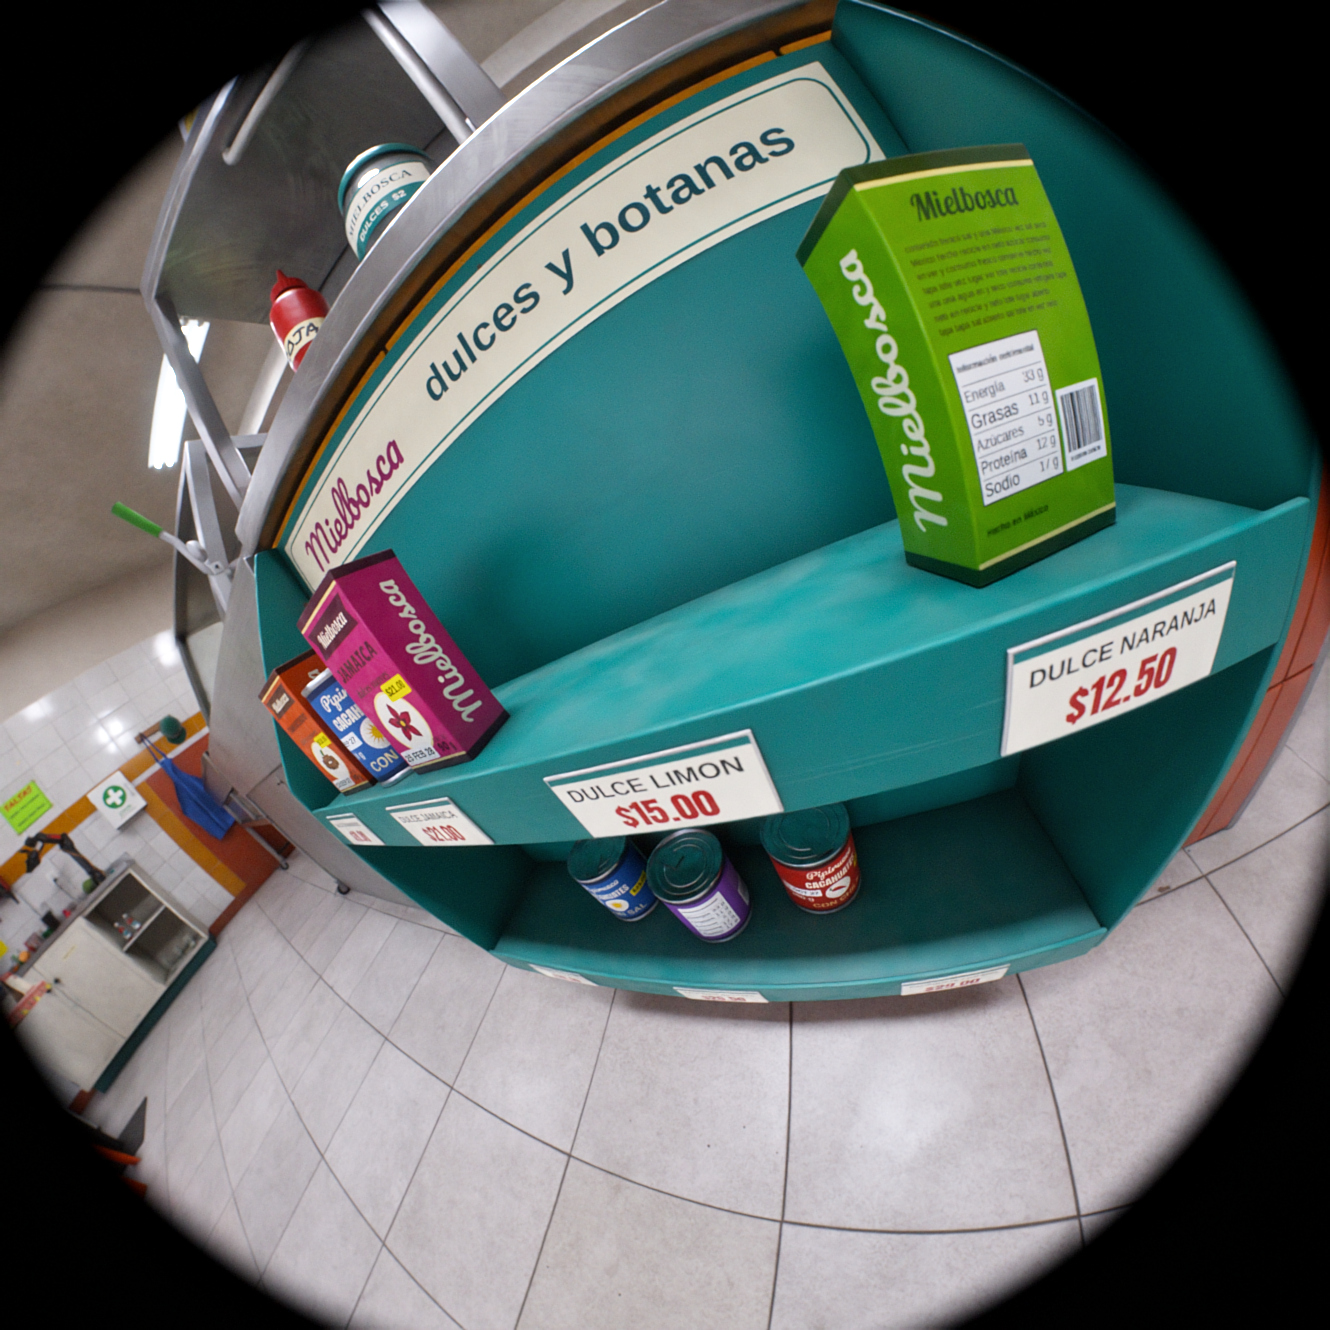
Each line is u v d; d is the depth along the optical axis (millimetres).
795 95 59
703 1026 435
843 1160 211
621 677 167
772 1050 364
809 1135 252
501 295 143
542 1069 453
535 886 436
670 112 75
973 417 62
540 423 182
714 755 96
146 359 681
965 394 59
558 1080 428
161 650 1807
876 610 103
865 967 197
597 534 212
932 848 239
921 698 74
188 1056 609
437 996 668
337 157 139
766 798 101
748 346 140
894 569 119
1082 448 57
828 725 84
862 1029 333
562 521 212
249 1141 328
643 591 225
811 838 230
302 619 152
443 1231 214
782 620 132
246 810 1335
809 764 92
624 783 112
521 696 231
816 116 64
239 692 468
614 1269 163
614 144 89
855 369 86
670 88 67
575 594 238
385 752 203
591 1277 156
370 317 145
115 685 1434
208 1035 709
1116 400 60
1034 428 59
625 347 152
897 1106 235
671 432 172
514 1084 438
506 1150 334
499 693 274
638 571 219
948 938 180
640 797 114
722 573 207
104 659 1377
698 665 136
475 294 144
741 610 163
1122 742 106
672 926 305
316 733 220
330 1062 548
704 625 170
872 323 66
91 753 1190
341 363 163
